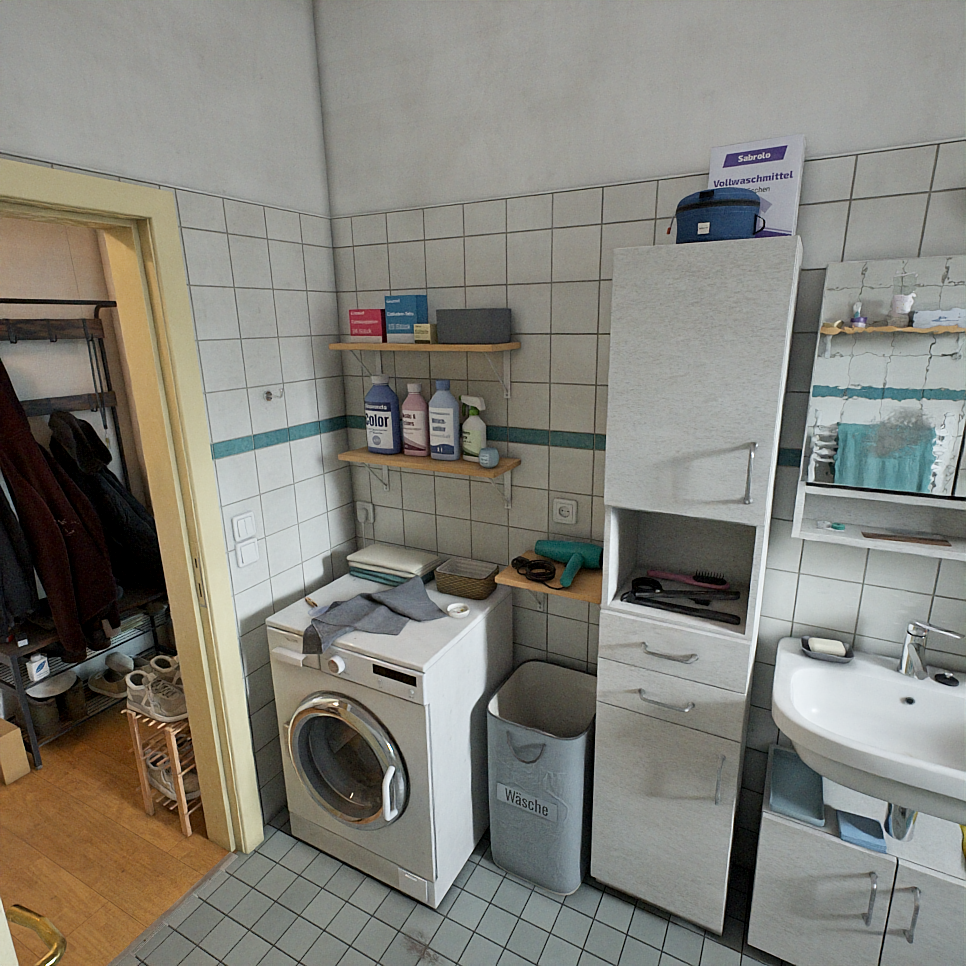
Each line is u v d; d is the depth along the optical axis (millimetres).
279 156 1911
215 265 1744
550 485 1969
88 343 2712
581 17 1601
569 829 1810
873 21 1334
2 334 2446
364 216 2055
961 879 1396
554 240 1768
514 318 1887
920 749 1470
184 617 1859
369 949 1741
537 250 1799
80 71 1400
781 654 1631
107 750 2573
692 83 1518
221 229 1750
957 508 1359
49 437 2676
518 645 2188
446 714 1754
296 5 1910
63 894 1937
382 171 1990
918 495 1399
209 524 1765
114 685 2739
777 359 1276
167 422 1679
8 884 1978
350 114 1995
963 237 1342
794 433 1592
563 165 1712
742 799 1918
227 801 2024
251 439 1925
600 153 1658
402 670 1647
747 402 1323
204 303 1727
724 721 1531
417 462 1972
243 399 1881
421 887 1833
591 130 1655
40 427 2641
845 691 1562
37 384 2613
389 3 1840
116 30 1458
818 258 1475
